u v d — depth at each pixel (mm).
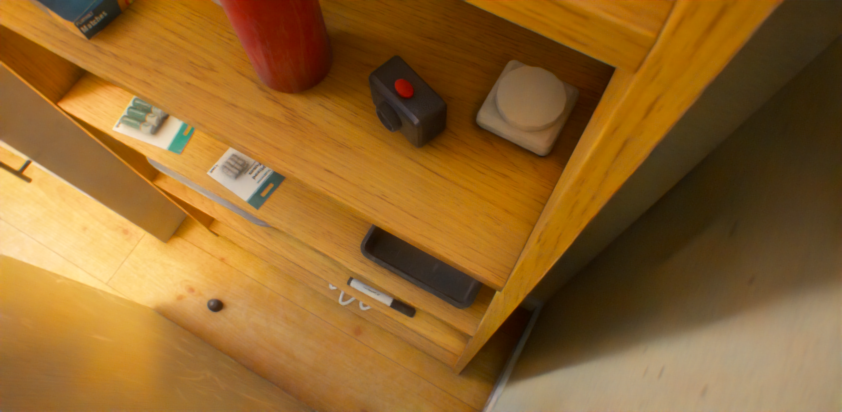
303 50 411
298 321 1311
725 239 360
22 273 801
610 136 166
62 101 784
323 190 425
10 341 470
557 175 428
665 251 485
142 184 1195
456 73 462
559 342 780
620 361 450
